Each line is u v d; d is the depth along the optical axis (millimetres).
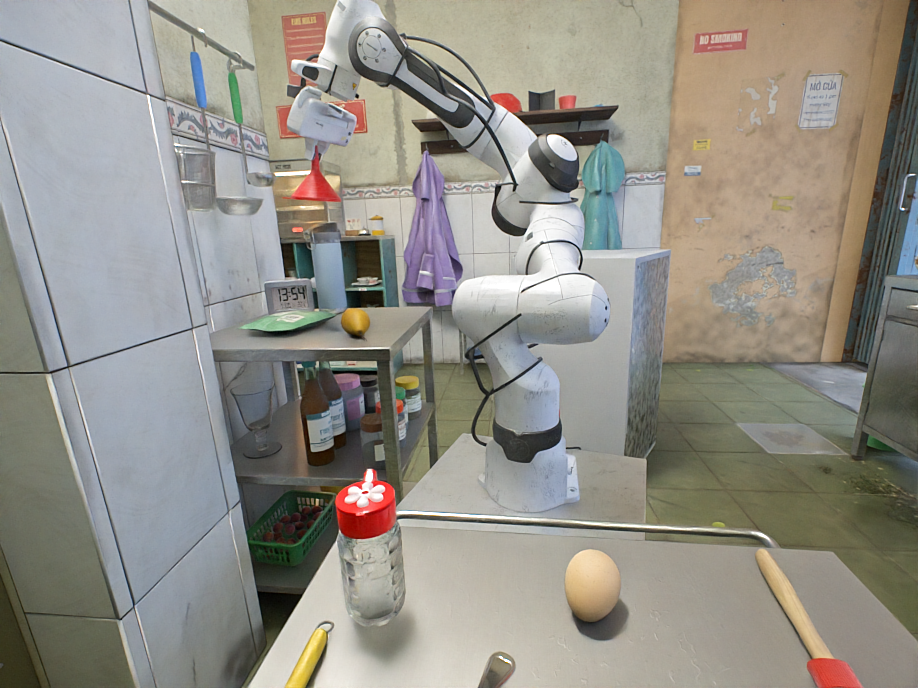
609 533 700
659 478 1757
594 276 1505
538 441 738
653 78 2763
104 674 733
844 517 1488
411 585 398
